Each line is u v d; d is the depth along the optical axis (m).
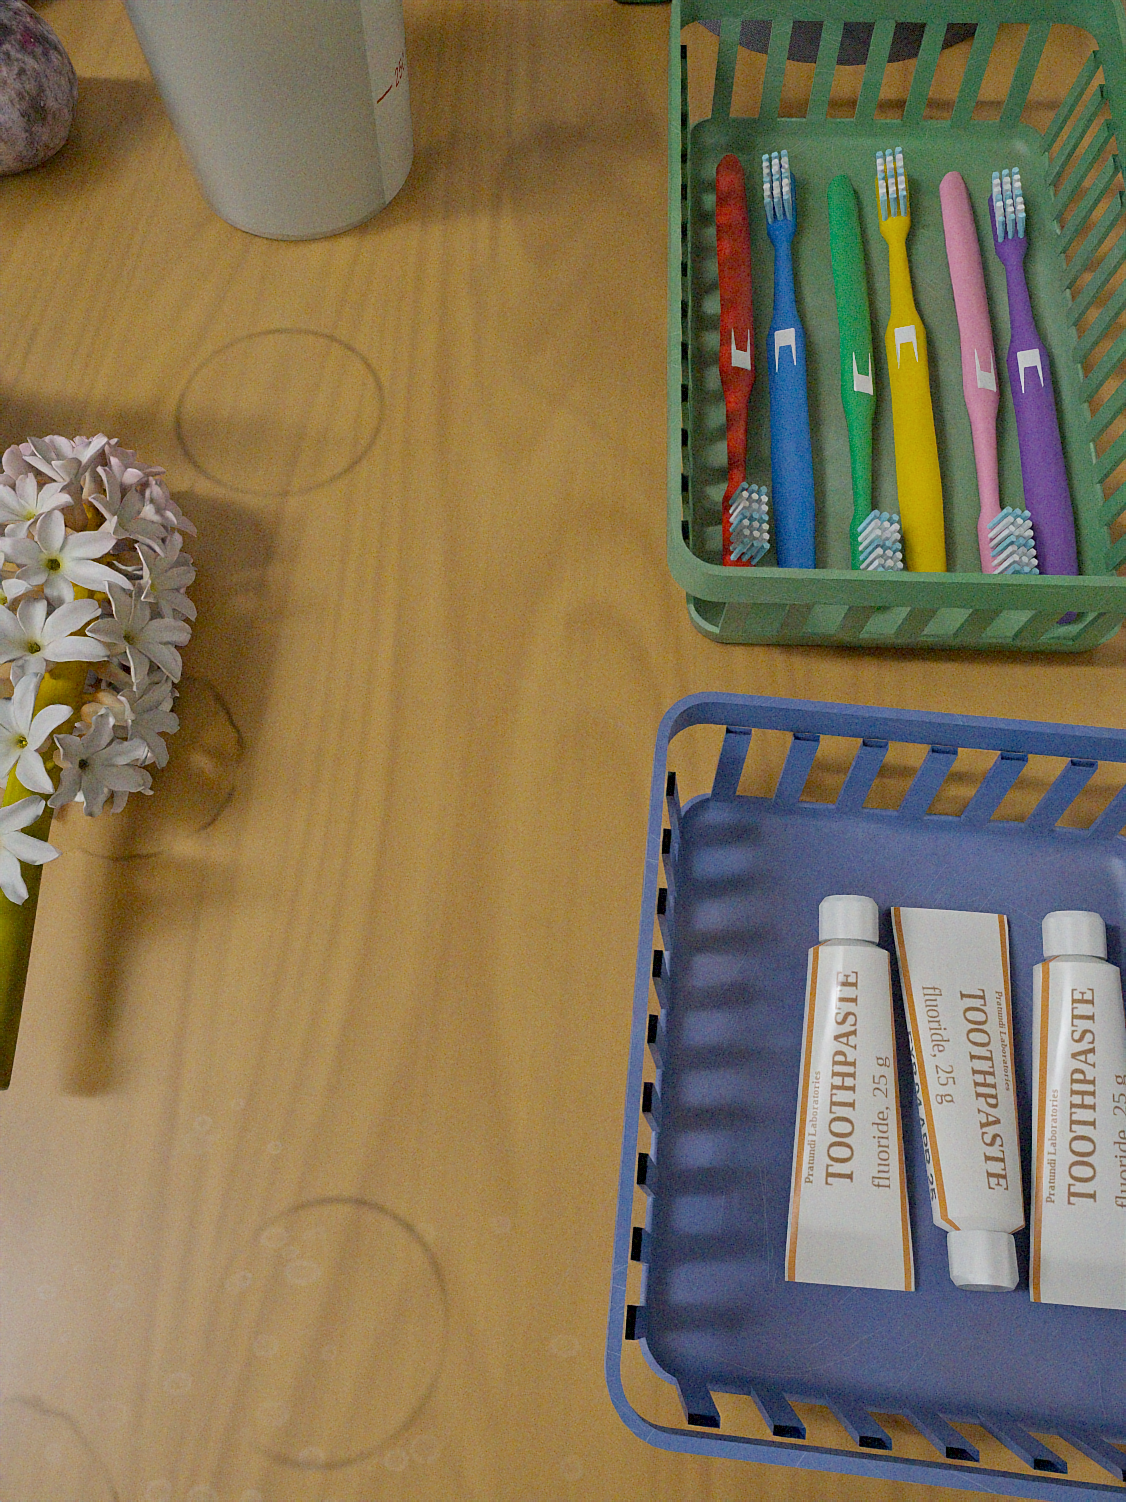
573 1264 0.323
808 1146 0.322
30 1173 0.332
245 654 0.395
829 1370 0.310
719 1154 0.331
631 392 0.437
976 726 0.318
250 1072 0.343
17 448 0.363
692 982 0.349
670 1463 0.305
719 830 0.367
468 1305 0.319
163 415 0.434
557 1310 0.318
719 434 0.426
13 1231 0.327
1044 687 0.389
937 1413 0.298
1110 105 0.426
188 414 0.434
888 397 0.432
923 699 0.388
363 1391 0.311
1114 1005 0.327
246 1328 0.317
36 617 0.339
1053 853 0.363
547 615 0.401
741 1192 0.327
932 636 0.383
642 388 0.438
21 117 0.445
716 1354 0.311
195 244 0.465
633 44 0.508
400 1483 0.303
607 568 0.408
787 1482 0.303
